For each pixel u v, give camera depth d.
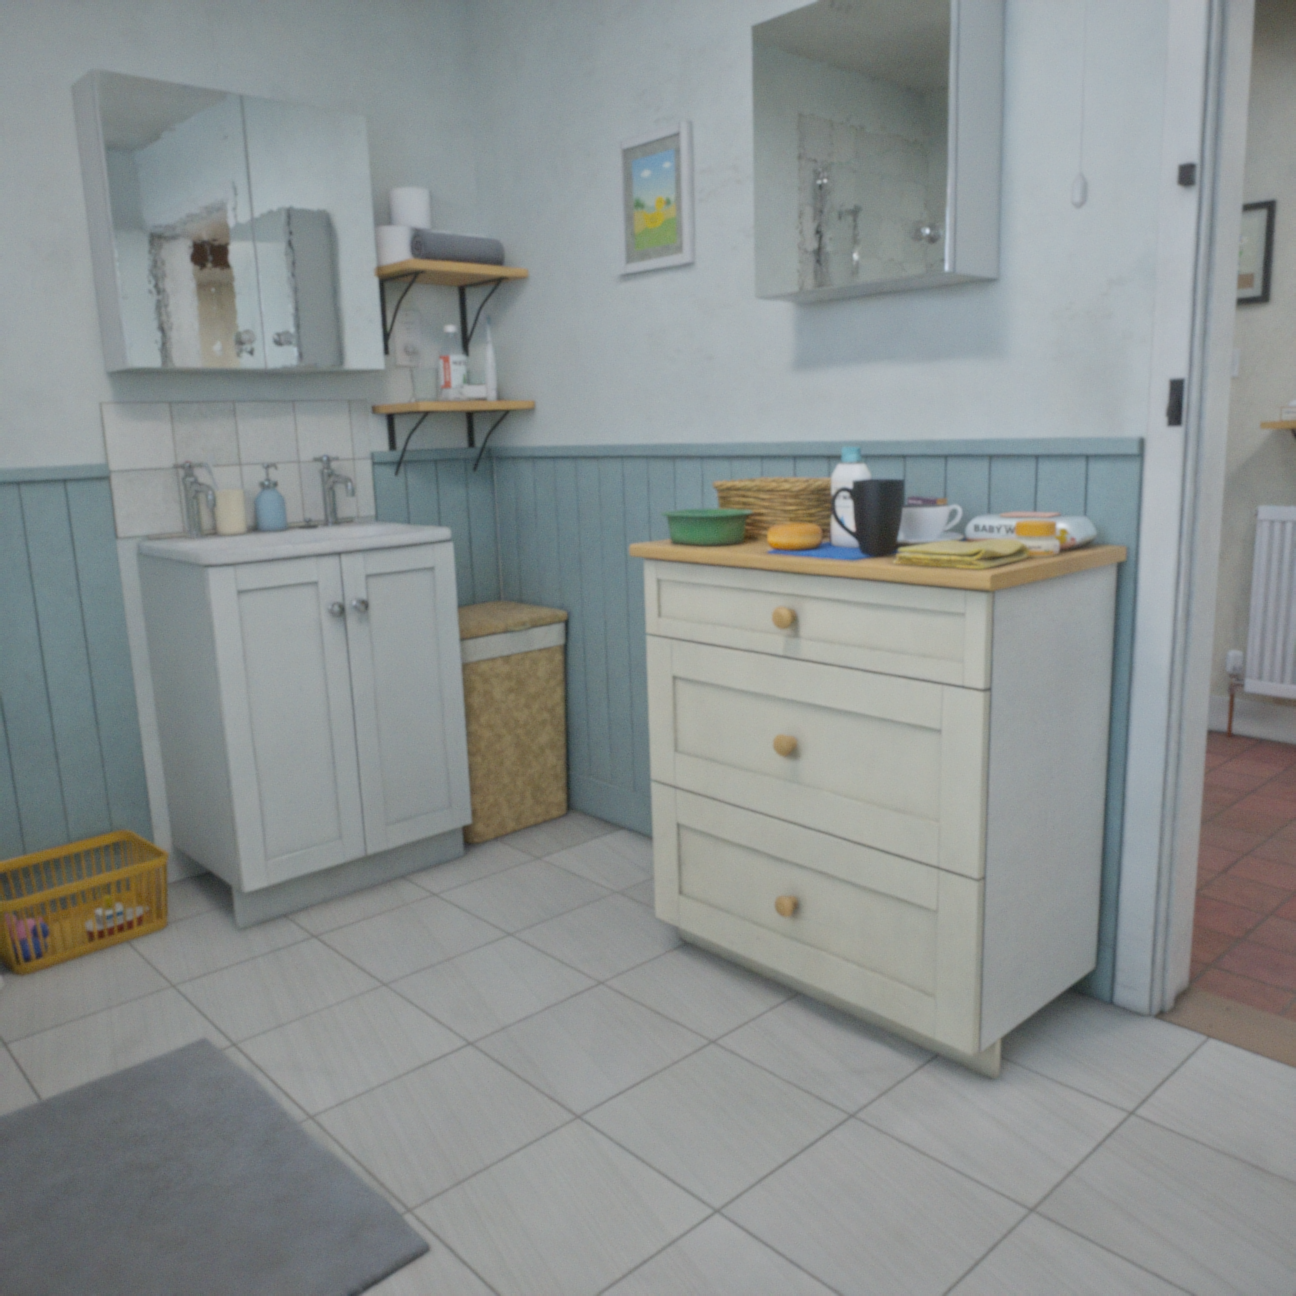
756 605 1.939
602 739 3.003
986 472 2.031
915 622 1.700
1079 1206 1.500
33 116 2.309
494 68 2.908
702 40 2.376
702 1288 1.380
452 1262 1.436
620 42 2.556
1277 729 3.552
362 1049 1.946
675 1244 1.456
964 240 1.876
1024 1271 1.388
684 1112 1.738
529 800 2.997
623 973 2.190
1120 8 1.740
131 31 2.415
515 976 2.191
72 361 2.419
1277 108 3.288
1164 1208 1.489
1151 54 1.718
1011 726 1.686
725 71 2.343
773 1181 1.572
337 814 2.518
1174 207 1.716
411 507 3.024
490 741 2.879
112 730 2.564
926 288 2.074
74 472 2.428
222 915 2.515
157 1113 1.766
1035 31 1.845
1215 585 1.909
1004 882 1.733
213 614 2.261
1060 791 1.825
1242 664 3.568
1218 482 1.863
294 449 2.778
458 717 2.700
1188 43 1.664
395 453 2.955
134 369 2.396
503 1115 1.745
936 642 1.678
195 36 2.505
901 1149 1.632
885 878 1.812
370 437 2.926
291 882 2.507
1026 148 1.889
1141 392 1.812
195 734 2.445
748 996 2.085
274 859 2.420
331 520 2.795
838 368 2.250
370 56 2.793
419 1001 2.106
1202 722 1.947
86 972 2.260
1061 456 1.920
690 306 2.525
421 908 2.520
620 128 2.600
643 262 2.584
